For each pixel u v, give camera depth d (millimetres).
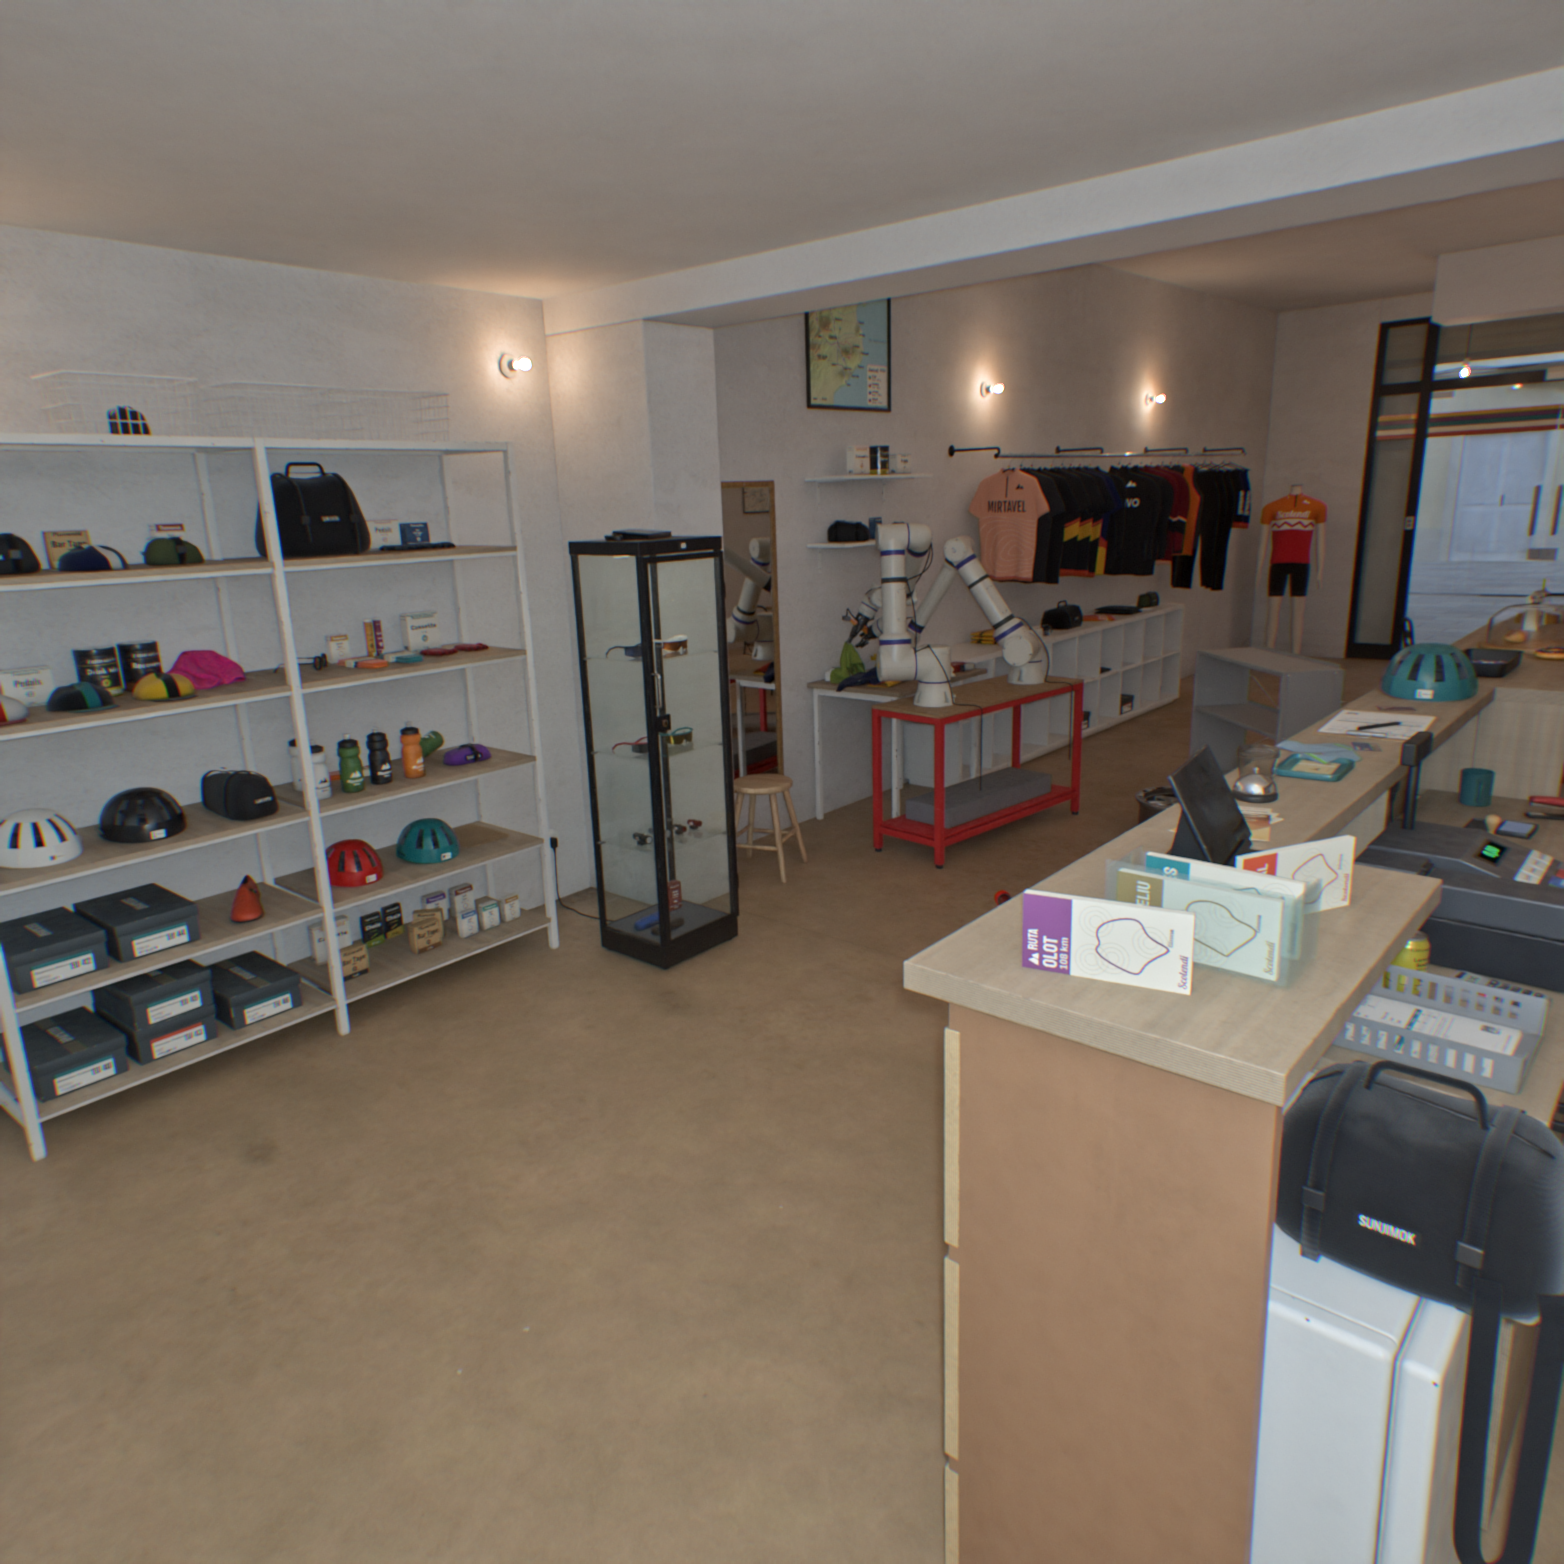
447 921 4532
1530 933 2072
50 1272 2758
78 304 3412
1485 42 2254
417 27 1969
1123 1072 1349
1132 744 7744
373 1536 2025
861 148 2728
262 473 3428
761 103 2392
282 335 3869
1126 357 8435
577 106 2375
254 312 3790
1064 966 1454
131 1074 3405
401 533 4248
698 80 2249
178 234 3401
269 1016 3738
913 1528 1998
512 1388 2335
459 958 4233
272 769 4045
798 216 3372
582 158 2734
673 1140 3191
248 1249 2804
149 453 3606
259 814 3583
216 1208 2972
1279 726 5673
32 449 3337
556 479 4813
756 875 5361
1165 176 2963
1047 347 7523
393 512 4263
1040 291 7351
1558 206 6846
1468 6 2075
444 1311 2561
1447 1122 1401
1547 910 2047
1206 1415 1377
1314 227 7043
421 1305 2583
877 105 2431
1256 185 2830
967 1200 1553
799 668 5996
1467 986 1973
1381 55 2288
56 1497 2141
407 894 4538
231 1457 2205
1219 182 2883
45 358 3367
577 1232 2812
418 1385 2355
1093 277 7868
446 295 4310
